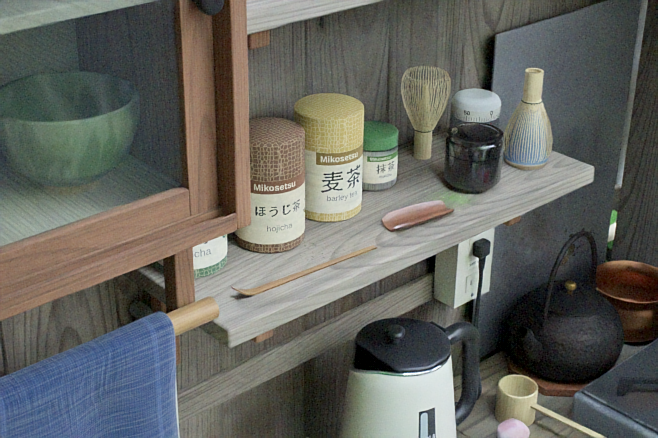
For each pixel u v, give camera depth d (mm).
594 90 1705
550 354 1634
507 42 1521
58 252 870
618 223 1896
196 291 1122
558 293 1676
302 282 1140
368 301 1544
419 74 1457
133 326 965
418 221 1238
